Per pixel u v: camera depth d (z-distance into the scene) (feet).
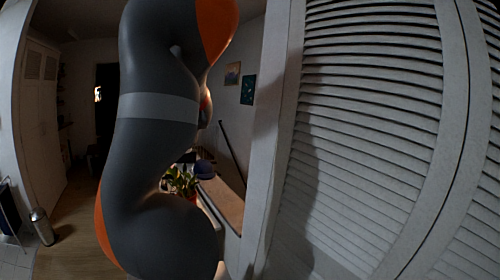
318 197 1.265
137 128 0.636
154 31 0.663
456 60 0.338
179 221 0.768
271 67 1.651
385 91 0.772
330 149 1.152
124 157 0.645
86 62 7.597
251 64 7.926
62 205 4.664
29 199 2.496
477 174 0.313
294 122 1.403
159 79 0.653
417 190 0.665
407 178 0.709
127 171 0.659
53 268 2.039
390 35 0.667
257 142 1.965
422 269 0.522
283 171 1.557
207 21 0.751
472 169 0.346
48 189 4.039
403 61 0.645
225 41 0.941
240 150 9.413
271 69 1.655
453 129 0.446
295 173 1.461
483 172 0.286
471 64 0.254
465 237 0.325
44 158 3.948
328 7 0.937
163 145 0.706
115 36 8.117
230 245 2.870
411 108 0.654
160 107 0.663
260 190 1.990
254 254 2.220
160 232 0.685
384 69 0.768
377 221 0.856
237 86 9.157
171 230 0.714
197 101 0.836
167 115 0.685
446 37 0.340
